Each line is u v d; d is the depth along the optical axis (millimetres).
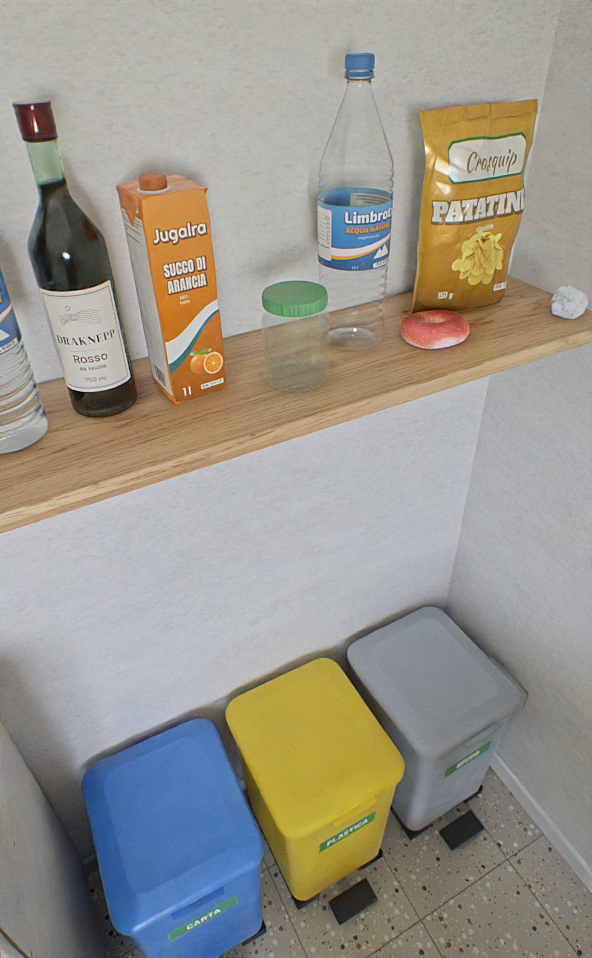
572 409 1009
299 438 1016
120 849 1058
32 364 743
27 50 581
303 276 854
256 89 695
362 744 1195
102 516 912
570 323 851
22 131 531
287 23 674
